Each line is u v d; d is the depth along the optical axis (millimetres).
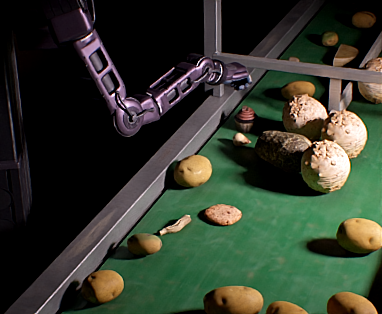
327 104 2635
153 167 2207
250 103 2653
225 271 1899
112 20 5904
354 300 1691
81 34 1935
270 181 2236
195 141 2367
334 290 1831
